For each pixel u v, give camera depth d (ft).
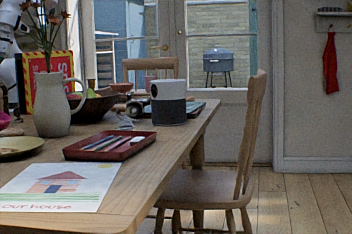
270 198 9.079
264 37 11.156
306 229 7.410
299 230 7.390
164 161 3.097
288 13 10.189
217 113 11.832
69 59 6.318
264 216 8.123
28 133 4.335
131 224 2.025
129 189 2.501
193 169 6.385
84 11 11.981
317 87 10.379
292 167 10.809
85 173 2.838
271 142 11.523
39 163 3.121
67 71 6.298
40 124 4.009
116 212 2.147
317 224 7.588
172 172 2.967
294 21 10.196
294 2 10.110
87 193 2.434
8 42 4.924
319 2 9.989
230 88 11.623
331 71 10.019
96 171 2.879
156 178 2.699
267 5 10.984
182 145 3.580
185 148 3.480
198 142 6.258
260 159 11.780
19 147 3.604
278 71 10.438
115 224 1.995
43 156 3.347
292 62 10.391
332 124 10.468
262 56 11.259
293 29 10.237
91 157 3.143
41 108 3.977
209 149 12.011
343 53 10.099
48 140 3.955
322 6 9.992
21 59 5.659
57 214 2.129
